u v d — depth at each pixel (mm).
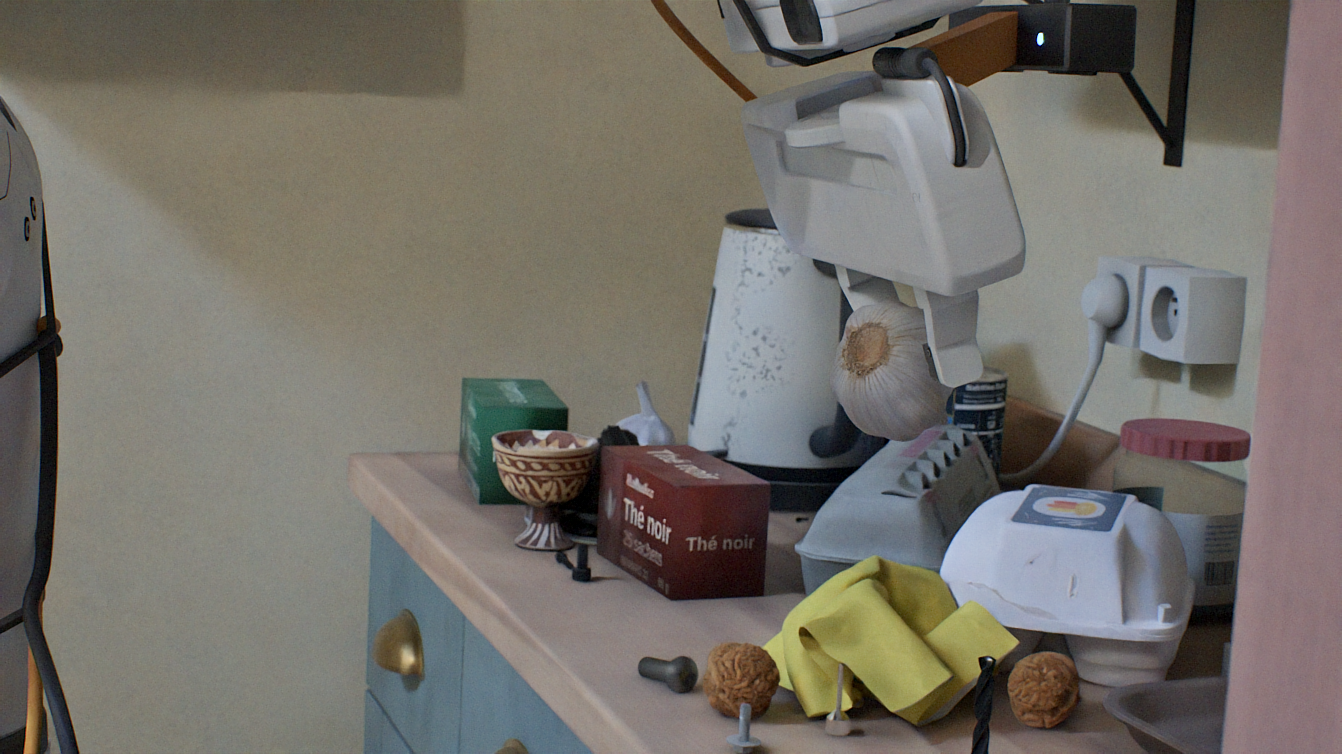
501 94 1925
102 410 1861
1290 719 346
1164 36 1732
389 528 1760
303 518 1929
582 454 1583
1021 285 1949
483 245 1941
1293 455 346
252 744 1946
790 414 1780
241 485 1908
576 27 1936
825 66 2013
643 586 1517
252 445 1905
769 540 1675
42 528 842
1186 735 1238
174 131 1844
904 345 945
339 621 1953
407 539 1700
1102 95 1820
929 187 853
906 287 2072
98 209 1835
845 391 955
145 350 1865
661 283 1997
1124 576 1318
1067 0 935
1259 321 1611
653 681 1298
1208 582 1485
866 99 898
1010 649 1265
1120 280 1699
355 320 1916
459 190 1927
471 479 1788
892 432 947
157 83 1834
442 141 1915
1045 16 916
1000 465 1787
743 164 2003
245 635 1929
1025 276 1942
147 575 1894
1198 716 1267
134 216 1845
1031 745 1217
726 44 1981
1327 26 338
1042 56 919
